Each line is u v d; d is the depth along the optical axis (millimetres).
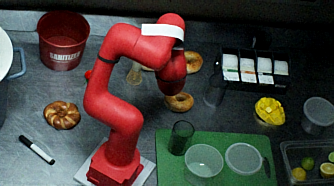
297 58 2323
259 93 2182
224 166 1941
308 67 2295
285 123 2098
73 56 2114
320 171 1931
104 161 1821
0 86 1799
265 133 2060
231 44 2339
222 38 2315
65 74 2160
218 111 2109
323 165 1945
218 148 1988
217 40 2323
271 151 1997
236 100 2150
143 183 1870
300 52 2347
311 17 2277
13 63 2172
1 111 1903
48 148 1944
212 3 2229
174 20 1647
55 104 2021
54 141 1965
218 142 2005
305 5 2235
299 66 2294
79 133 1995
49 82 2129
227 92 2172
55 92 2101
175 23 1642
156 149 1966
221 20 2274
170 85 1783
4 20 2243
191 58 2238
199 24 2265
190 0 2219
